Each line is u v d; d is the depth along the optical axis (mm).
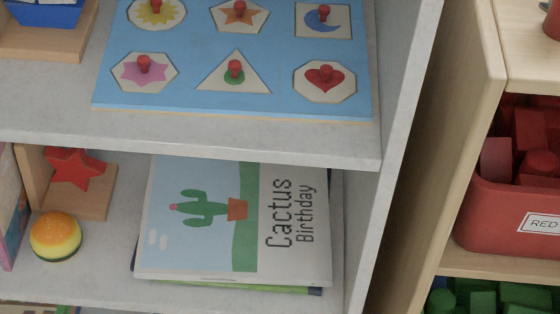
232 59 796
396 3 736
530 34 637
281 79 803
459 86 697
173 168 1087
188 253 990
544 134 863
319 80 803
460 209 787
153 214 1031
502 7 661
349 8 898
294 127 772
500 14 654
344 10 885
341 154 748
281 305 983
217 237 1008
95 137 757
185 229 1015
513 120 883
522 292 1053
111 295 987
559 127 897
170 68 811
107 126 767
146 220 1024
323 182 1076
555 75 603
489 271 806
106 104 774
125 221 1068
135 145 760
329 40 848
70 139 762
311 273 973
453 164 696
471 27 670
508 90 609
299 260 986
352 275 920
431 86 824
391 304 967
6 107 782
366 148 754
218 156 761
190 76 803
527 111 888
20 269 1011
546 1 668
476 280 1085
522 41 630
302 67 817
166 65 814
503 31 639
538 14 656
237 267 977
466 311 1048
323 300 989
